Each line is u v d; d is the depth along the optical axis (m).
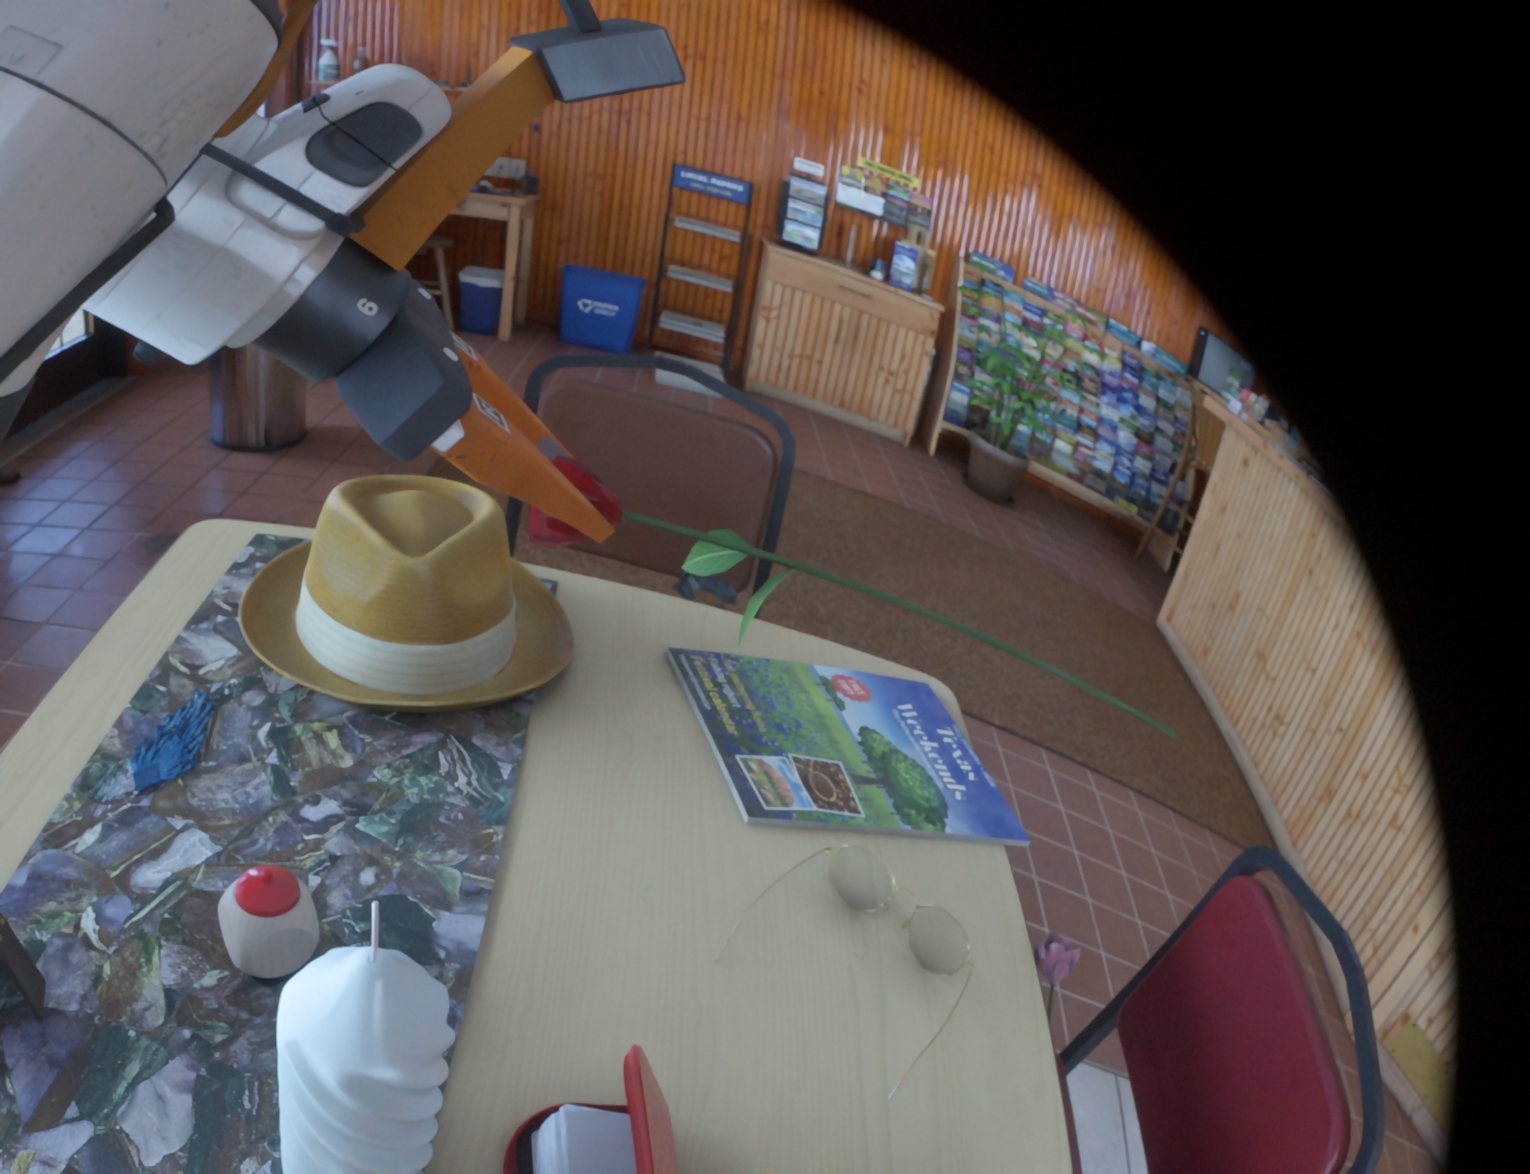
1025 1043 0.562
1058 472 3.292
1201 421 2.481
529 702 0.740
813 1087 0.539
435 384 0.260
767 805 0.677
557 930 0.603
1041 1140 0.517
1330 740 1.678
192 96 0.141
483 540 0.689
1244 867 0.641
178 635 0.785
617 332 3.758
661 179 3.266
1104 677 2.381
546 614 0.811
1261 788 2.078
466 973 0.578
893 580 2.536
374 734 0.708
